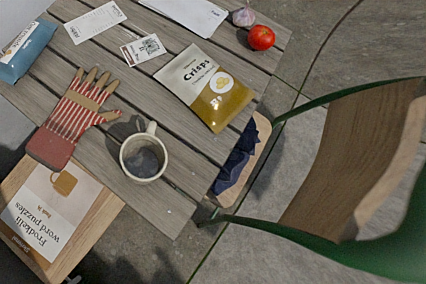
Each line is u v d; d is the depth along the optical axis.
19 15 0.714
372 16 1.443
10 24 0.707
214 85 0.513
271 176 1.106
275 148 1.161
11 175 0.773
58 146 0.519
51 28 0.627
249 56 0.585
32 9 0.739
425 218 0.339
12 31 0.727
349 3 1.502
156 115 0.541
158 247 1.031
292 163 1.119
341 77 1.289
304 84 1.291
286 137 1.177
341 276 0.958
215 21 0.632
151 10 0.679
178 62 0.574
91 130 0.539
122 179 0.489
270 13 1.523
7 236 0.688
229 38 0.612
